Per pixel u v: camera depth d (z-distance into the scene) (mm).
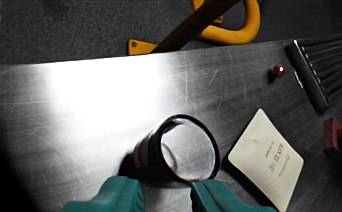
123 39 1226
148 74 243
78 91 173
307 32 3175
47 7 908
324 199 347
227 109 305
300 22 3161
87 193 133
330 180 385
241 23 2185
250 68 382
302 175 342
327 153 421
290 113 401
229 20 2074
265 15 2575
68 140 144
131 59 234
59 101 153
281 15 2852
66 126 149
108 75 205
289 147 325
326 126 451
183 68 284
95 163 153
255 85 371
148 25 1410
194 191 70
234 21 2121
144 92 229
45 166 116
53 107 146
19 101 122
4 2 700
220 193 64
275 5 2860
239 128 304
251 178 258
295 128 390
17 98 121
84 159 147
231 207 51
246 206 52
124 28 1261
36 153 115
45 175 112
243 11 2301
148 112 221
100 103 185
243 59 380
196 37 1128
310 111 450
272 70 409
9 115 109
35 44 793
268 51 443
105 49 1109
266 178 265
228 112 304
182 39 1113
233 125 299
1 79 114
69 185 125
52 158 125
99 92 189
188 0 1799
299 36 2942
